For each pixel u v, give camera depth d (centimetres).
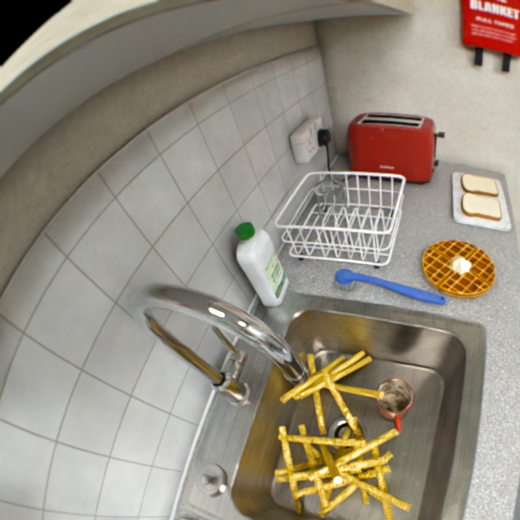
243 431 52.6
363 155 74.5
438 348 63.3
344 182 83.2
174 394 45.5
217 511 46.5
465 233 68.6
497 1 22.1
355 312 61.0
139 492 38.1
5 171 8.1
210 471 49.0
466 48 44.8
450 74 55.3
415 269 64.7
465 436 48.1
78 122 14.7
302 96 57.3
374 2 14.9
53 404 22.8
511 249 65.2
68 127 13.8
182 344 36.8
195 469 50.0
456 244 65.5
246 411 54.2
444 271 62.3
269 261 54.9
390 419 64.6
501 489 43.6
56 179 16.4
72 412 25.7
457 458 46.7
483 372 52.5
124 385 34.4
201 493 48.1
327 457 56.0
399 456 64.3
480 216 68.9
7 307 15.0
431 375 71.6
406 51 51.3
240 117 41.0
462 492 44.1
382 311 60.4
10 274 14.8
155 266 36.0
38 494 19.1
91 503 28.0
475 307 59.0
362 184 81.8
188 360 38.9
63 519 22.4
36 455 19.8
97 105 15.7
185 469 50.2
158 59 18.0
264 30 32.5
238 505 48.1
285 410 66.5
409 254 66.9
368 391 60.8
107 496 31.2
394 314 59.8
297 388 65.0
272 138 53.3
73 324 24.7
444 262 63.4
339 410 70.3
